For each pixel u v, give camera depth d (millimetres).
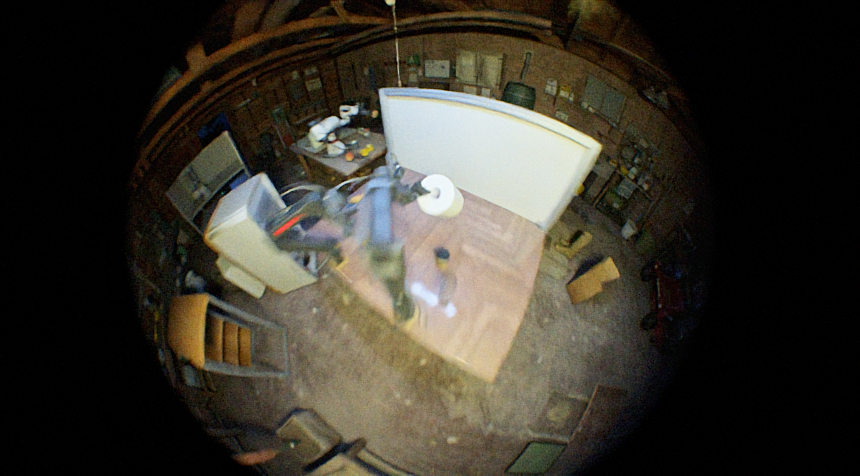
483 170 992
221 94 1156
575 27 403
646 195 1196
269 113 2988
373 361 1163
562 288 1441
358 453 470
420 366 1142
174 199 1029
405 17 1788
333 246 757
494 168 936
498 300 720
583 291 1179
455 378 1061
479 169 1005
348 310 1443
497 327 644
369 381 1048
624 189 1486
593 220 1997
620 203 1780
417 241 942
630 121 1074
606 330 1013
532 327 1254
